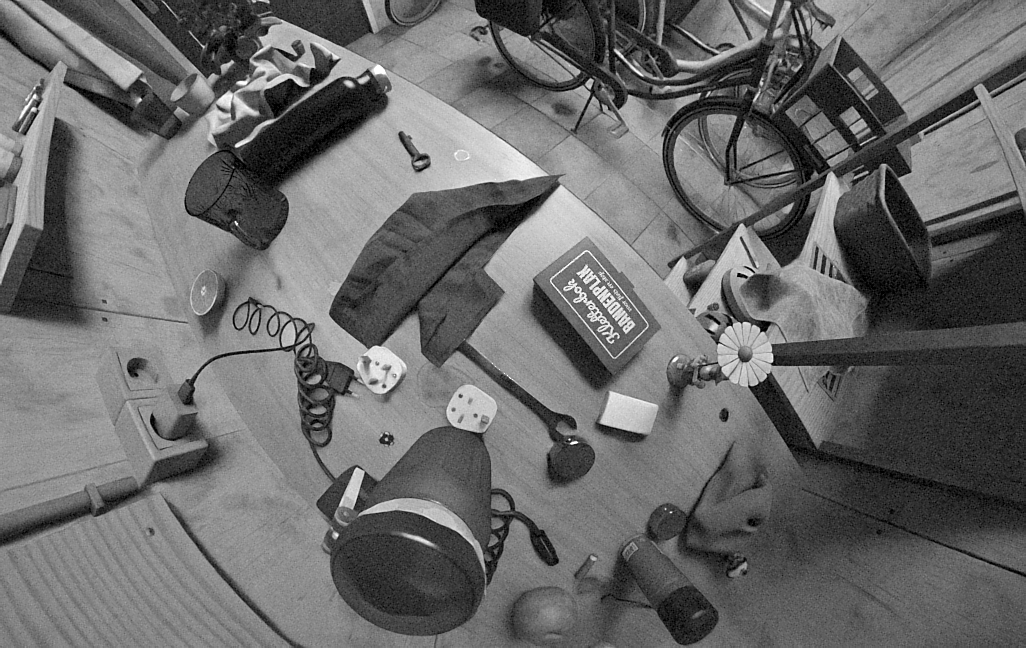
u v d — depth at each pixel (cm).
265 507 25.5
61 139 18.1
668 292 35.0
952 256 20.0
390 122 38.0
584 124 135.3
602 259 31.9
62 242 16.2
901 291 30.3
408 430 33.1
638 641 28.5
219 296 32.3
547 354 34.2
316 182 36.9
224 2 25.3
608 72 95.6
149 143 39.8
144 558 9.7
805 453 35.5
